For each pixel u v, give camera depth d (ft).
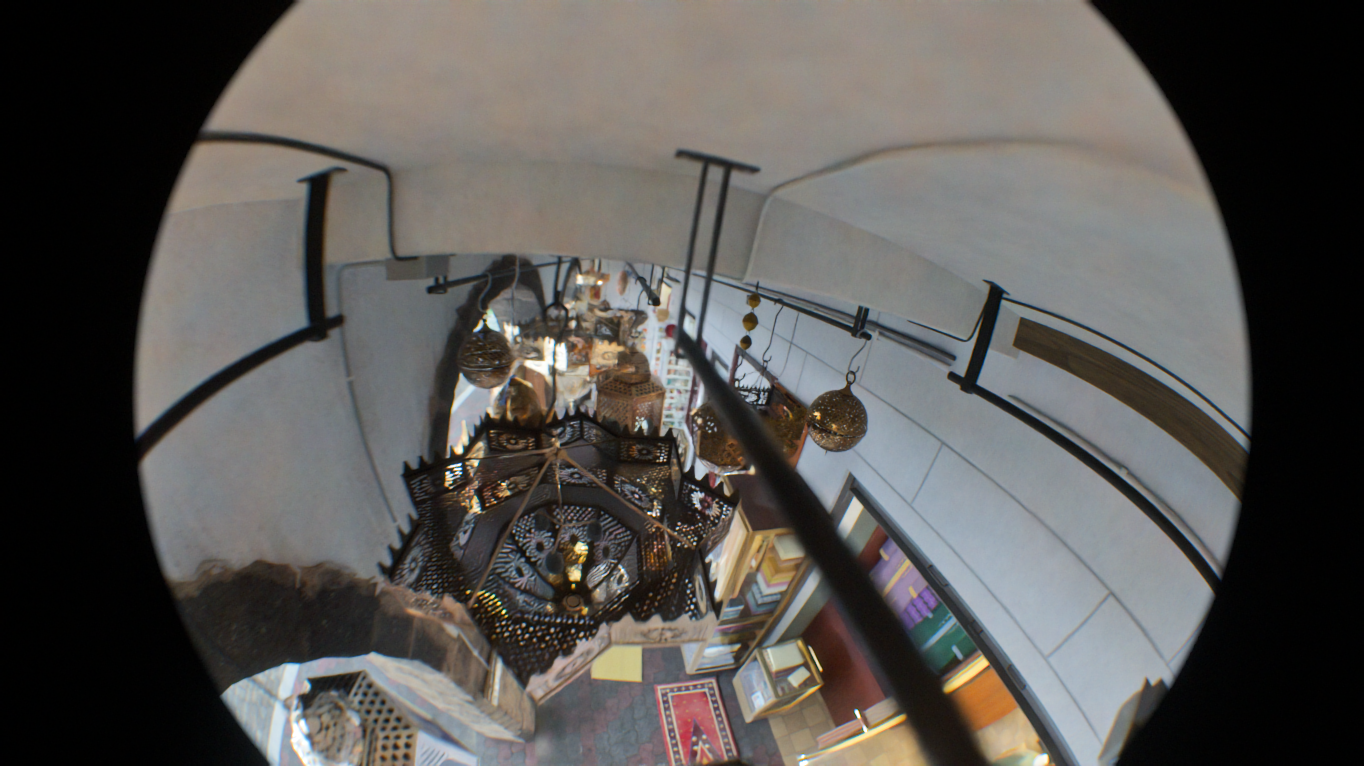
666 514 2.831
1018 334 2.268
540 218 1.283
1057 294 0.977
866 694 5.358
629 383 4.910
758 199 1.447
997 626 2.062
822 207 1.418
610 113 0.702
